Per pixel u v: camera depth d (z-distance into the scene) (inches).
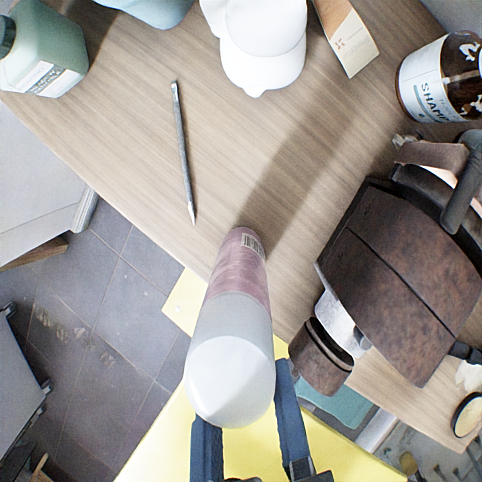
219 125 12.51
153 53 11.97
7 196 22.71
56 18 9.27
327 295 11.68
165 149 12.70
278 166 12.77
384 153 12.58
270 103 12.33
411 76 10.29
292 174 12.82
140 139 12.63
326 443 15.09
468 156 6.27
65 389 52.38
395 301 7.52
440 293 7.01
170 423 14.95
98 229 46.51
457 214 6.00
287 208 13.07
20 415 40.65
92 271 47.76
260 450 15.18
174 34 11.83
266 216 13.14
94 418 53.35
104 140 12.63
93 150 12.70
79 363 51.05
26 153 23.22
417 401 14.82
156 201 13.08
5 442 34.60
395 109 12.23
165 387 51.25
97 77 12.13
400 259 7.70
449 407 14.99
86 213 43.34
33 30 7.77
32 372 52.14
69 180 34.57
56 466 57.31
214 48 11.95
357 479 15.70
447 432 15.38
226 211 13.12
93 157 12.76
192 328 48.52
